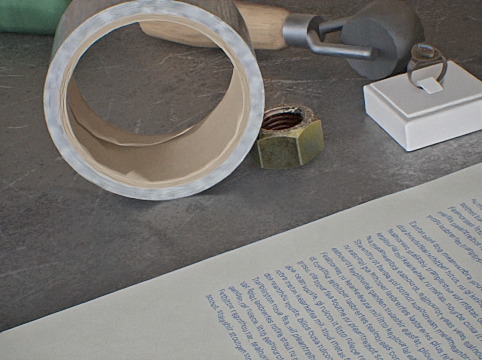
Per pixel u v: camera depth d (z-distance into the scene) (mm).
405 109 455
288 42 551
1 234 452
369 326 351
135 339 367
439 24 572
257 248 405
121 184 447
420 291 363
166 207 447
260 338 355
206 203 444
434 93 464
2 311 399
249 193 445
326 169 452
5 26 677
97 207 458
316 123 457
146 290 393
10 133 544
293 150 451
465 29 560
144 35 638
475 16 573
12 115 564
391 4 512
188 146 472
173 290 389
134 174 451
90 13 411
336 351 343
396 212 410
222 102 480
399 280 371
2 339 381
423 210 409
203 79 562
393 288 368
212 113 483
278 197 438
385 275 375
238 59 422
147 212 446
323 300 368
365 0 624
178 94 550
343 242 398
